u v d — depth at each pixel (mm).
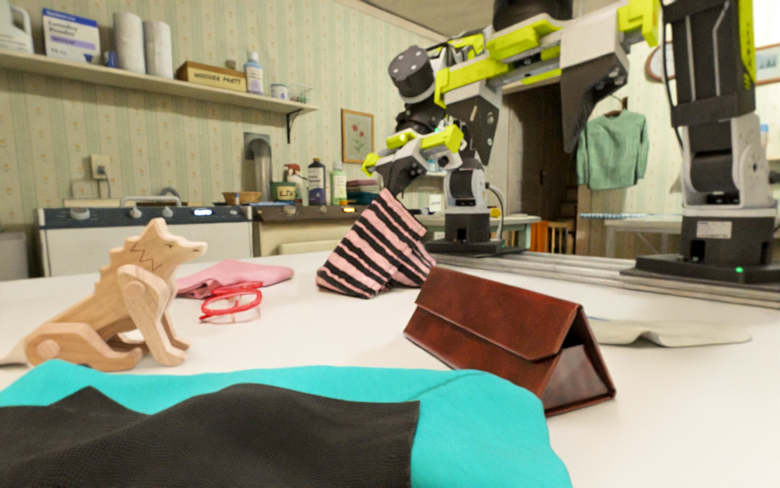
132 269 290
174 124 2195
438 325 323
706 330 363
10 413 182
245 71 2300
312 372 218
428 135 577
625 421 220
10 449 163
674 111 510
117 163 2036
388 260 550
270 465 156
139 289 288
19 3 1750
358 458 165
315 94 2762
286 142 2647
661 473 177
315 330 386
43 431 175
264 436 163
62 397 198
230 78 2159
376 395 202
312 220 1933
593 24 293
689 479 173
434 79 594
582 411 231
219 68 2115
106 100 1984
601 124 3122
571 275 617
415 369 215
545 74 362
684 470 179
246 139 2463
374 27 3054
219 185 2382
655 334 325
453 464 152
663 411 230
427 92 589
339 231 2045
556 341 221
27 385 199
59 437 172
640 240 3206
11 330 395
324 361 309
